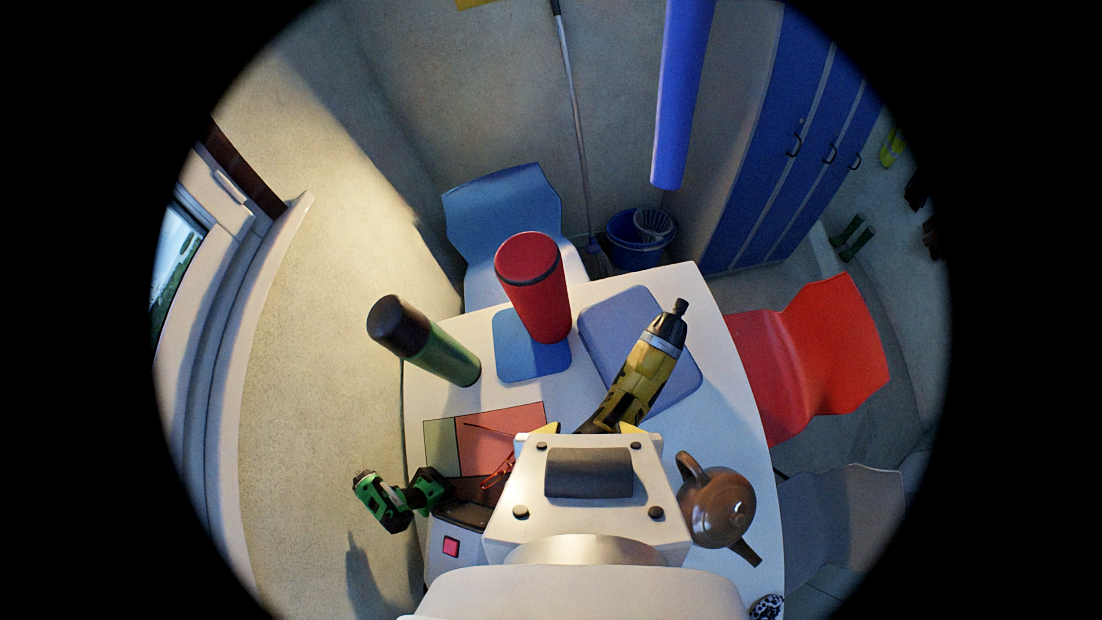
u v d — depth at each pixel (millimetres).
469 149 869
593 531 69
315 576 143
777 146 524
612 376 385
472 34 453
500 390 495
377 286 531
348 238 436
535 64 600
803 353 594
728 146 624
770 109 407
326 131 327
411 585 300
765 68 299
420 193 829
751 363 685
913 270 574
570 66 573
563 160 1007
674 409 429
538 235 339
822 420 855
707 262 1145
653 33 484
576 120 738
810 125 410
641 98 751
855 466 304
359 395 402
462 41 468
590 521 74
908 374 677
